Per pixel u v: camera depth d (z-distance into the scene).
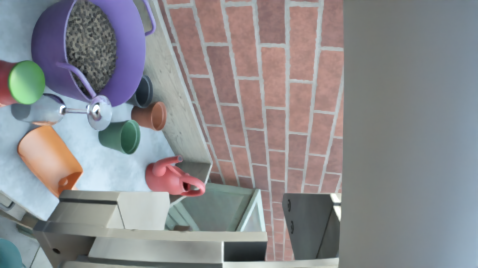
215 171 1.269
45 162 0.533
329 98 0.776
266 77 0.766
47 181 0.533
